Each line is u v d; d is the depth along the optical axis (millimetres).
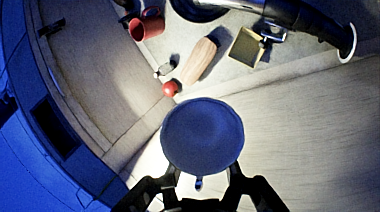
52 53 247
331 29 116
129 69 473
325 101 154
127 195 81
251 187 91
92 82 358
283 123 194
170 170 123
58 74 256
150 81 537
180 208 67
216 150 164
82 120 302
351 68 136
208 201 79
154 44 461
